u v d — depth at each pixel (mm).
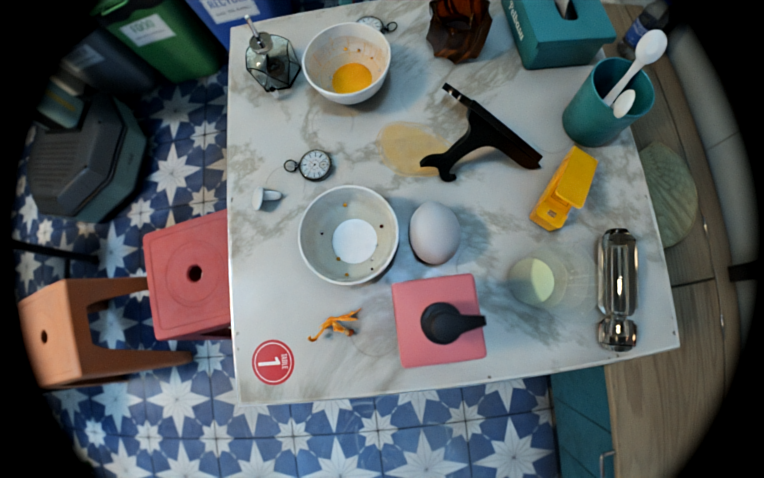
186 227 768
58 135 1081
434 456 1054
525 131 450
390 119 465
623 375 649
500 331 407
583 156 404
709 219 690
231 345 1159
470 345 284
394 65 480
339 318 414
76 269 1253
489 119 383
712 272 669
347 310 424
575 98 403
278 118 477
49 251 1019
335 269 411
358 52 465
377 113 468
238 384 416
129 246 1252
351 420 1091
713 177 711
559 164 439
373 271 396
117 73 1211
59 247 1278
